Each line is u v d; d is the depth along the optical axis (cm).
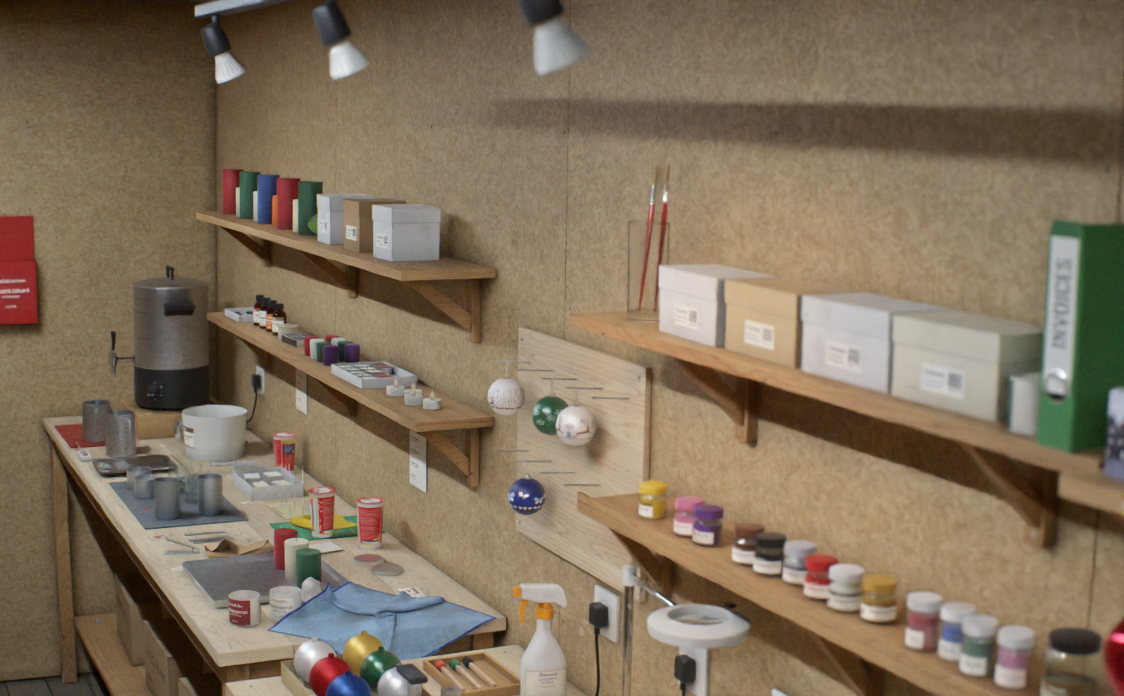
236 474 418.8
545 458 295.1
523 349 301.6
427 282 348.9
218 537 369.2
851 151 208.8
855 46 206.7
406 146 357.1
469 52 322.4
